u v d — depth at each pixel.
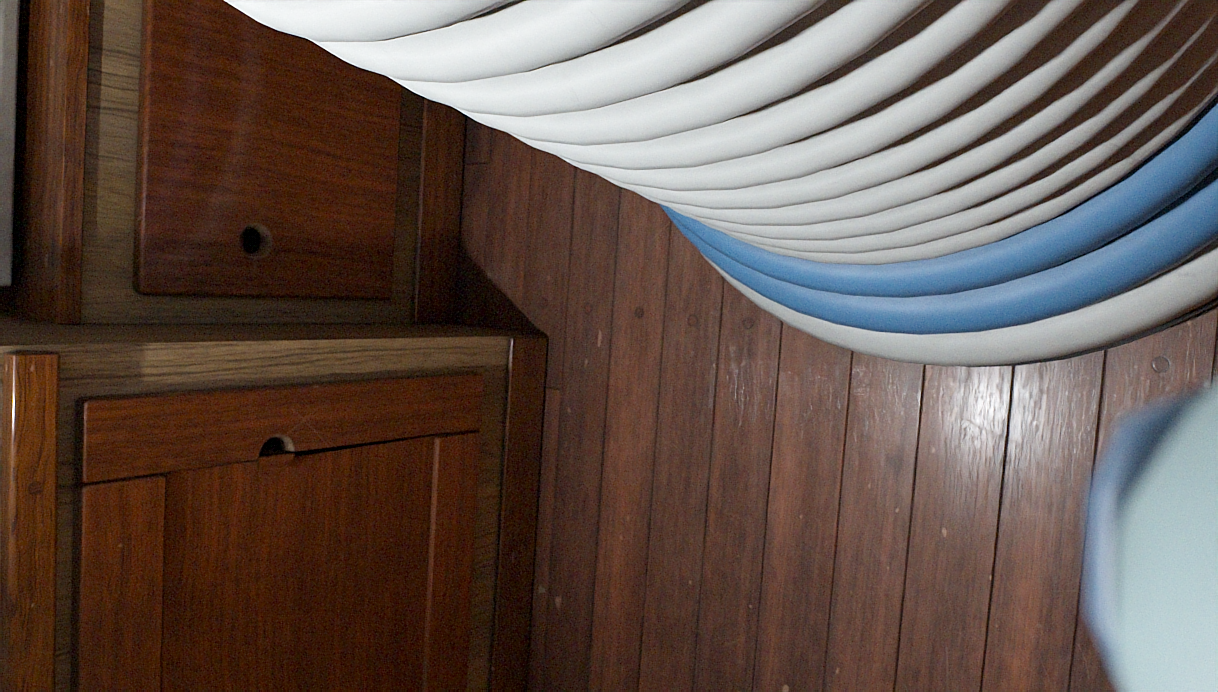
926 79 0.305
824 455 0.797
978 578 0.713
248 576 0.724
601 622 0.962
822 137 0.331
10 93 0.762
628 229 0.934
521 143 1.031
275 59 0.865
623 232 0.938
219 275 0.840
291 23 0.260
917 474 0.744
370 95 0.959
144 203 0.779
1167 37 0.346
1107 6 0.302
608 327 0.952
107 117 0.761
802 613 0.812
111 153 0.766
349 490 0.798
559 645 1.001
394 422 0.825
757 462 0.840
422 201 1.043
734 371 0.855
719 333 0.866
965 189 0.398
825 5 0.255
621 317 0.941
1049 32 0.293
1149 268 0.486
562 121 0.323
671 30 0.251
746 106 0.288
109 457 0.621
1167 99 0.380
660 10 0.230
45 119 0.753
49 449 0.584
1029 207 0.442
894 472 0.756
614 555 0.950
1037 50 0.313
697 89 0.286
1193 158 0.421
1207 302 0.570
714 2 0.241
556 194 0.997
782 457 0.823
